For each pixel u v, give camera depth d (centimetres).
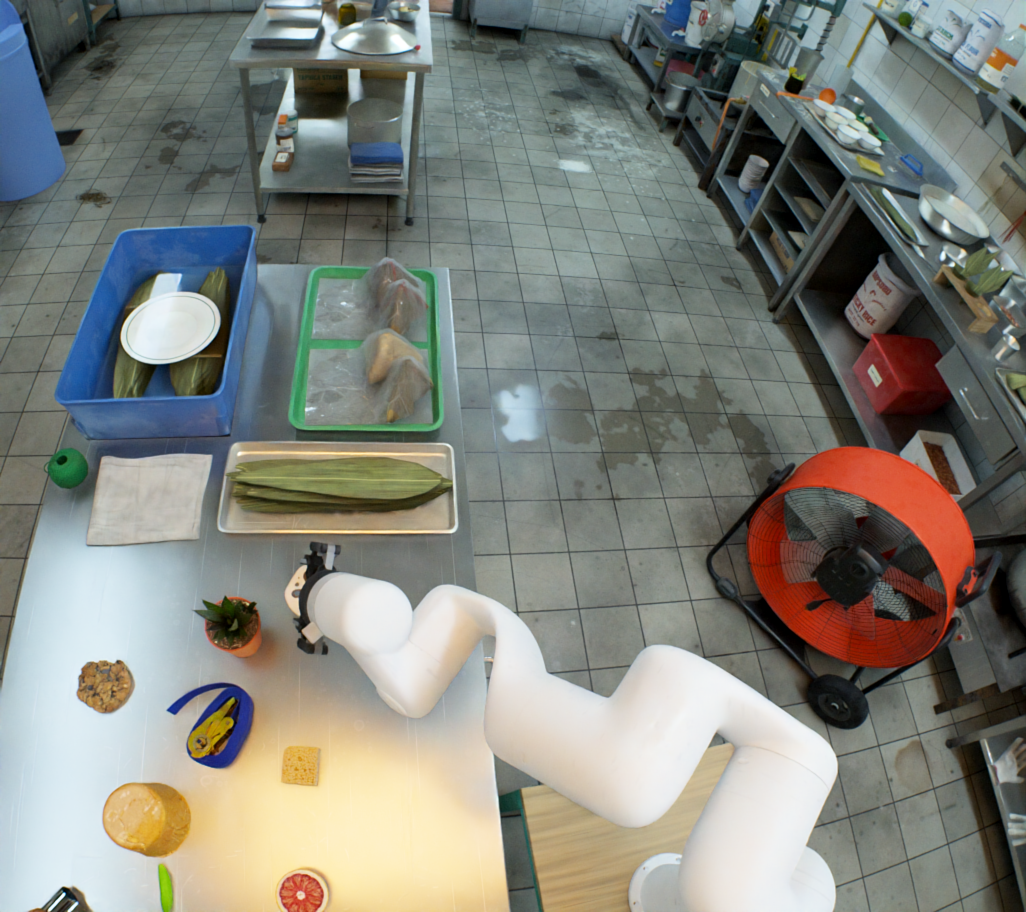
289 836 77.8
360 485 106.0
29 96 229.0
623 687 45.4
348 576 63.0
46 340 214.4
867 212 215.8
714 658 190.0
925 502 141.8
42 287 229.0
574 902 79.5
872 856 159.7
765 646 194.8
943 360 186.1
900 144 255.4
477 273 270.8
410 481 108.2
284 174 260.7
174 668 87.4
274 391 118.5
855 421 261.9
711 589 203.5
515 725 46.6
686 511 219.2
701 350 267.8
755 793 40.8
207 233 124.2
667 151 372.0
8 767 73.6
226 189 280.6
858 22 269.4
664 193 339.4
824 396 266.9
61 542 94.2
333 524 105.4
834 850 160.0
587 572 199.8
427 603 62.0
